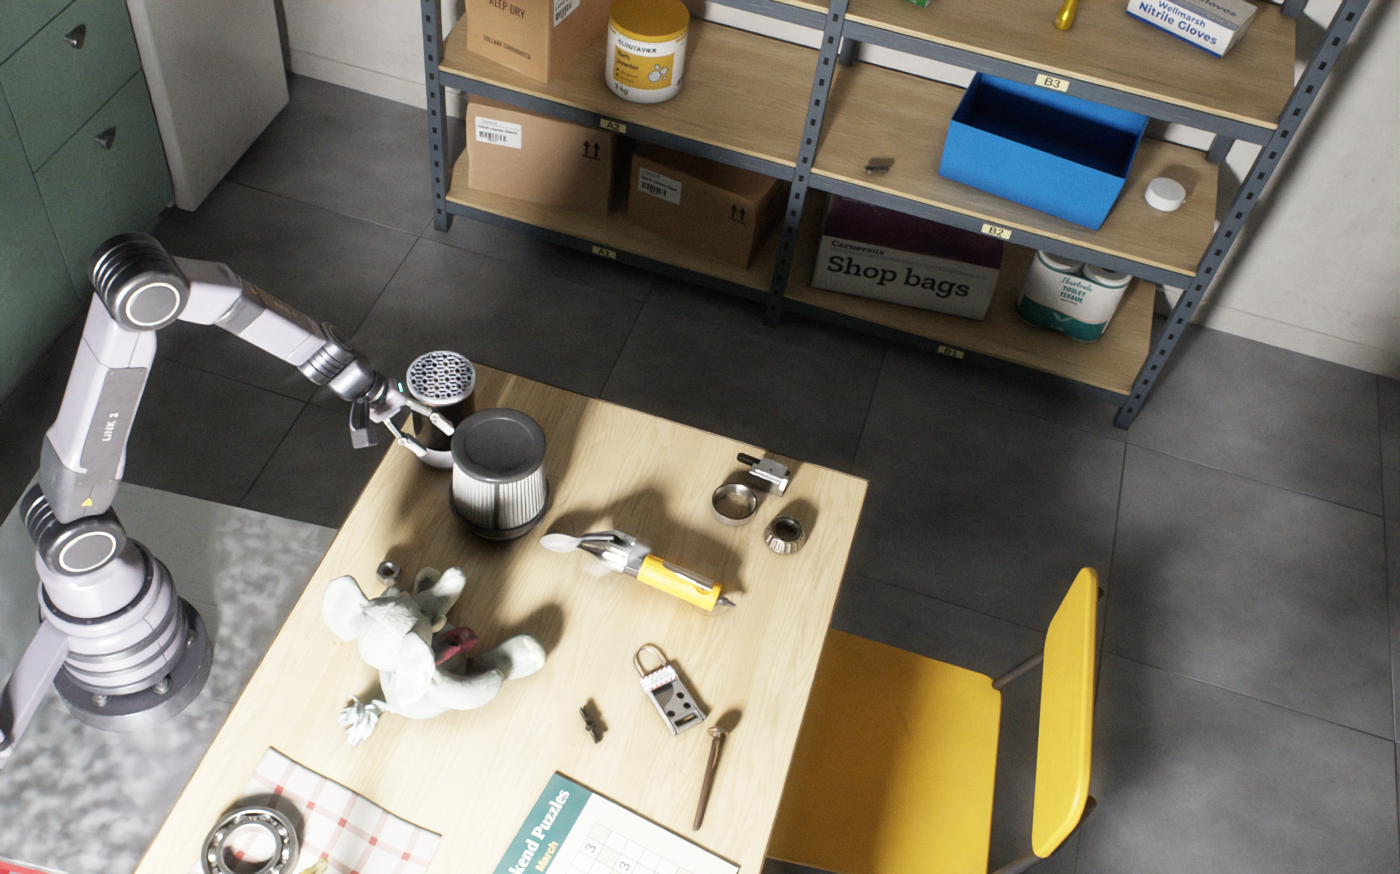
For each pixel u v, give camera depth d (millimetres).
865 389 3140
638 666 1776
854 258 3074
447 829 1609
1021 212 2825
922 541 2872
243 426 2897
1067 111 2936
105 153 2869
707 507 1956
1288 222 3108
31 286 2757
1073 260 3017
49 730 1766
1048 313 3107
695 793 1669
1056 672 1881
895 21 2559
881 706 2085
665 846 1616
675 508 1949
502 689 1736
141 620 1669
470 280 3248
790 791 1979
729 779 1685
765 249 3241
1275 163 2513
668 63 2874
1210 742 2624
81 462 1465
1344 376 3322
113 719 1744
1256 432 3170
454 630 1682
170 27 2918
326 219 3337
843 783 1995
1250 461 3109
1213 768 2588
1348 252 3118
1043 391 3191
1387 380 3326
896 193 2837
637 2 2882
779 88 3026
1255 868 2464
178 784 1736
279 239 3276
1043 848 1732
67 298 2891
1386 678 2759
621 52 2860
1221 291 3307
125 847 1677
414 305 3177
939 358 3229
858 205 3119
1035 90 2935
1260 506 3024
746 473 2003
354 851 1581
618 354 3138
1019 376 3111
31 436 2827
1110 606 2809
